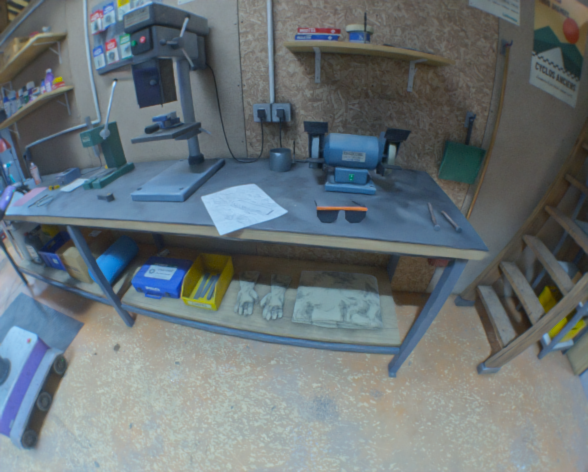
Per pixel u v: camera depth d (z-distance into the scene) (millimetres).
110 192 897
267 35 848
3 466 424
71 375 1052
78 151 1348
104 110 1146
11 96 879
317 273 1379
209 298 1295
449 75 794
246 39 868
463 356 1161
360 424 950
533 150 849
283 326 1174
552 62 525
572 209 927
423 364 1165
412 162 1089
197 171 997
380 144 781
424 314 857
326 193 861
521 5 425
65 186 1155
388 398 1039
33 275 1470
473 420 849
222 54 922
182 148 1254
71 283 1386
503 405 858
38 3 582
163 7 521
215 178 1010
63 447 692
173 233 814
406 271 1507
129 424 903
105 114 1162
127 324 1376
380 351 1075
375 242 652
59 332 1280
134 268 1524
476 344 1208
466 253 613
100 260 1318
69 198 980
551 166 851
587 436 445
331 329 1151
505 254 1152
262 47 885
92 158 1371
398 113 964
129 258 1499
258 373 1189
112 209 829
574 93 551
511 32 543
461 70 761
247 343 1338
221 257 1417
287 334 1142
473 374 1057
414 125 979
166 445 851
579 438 469
